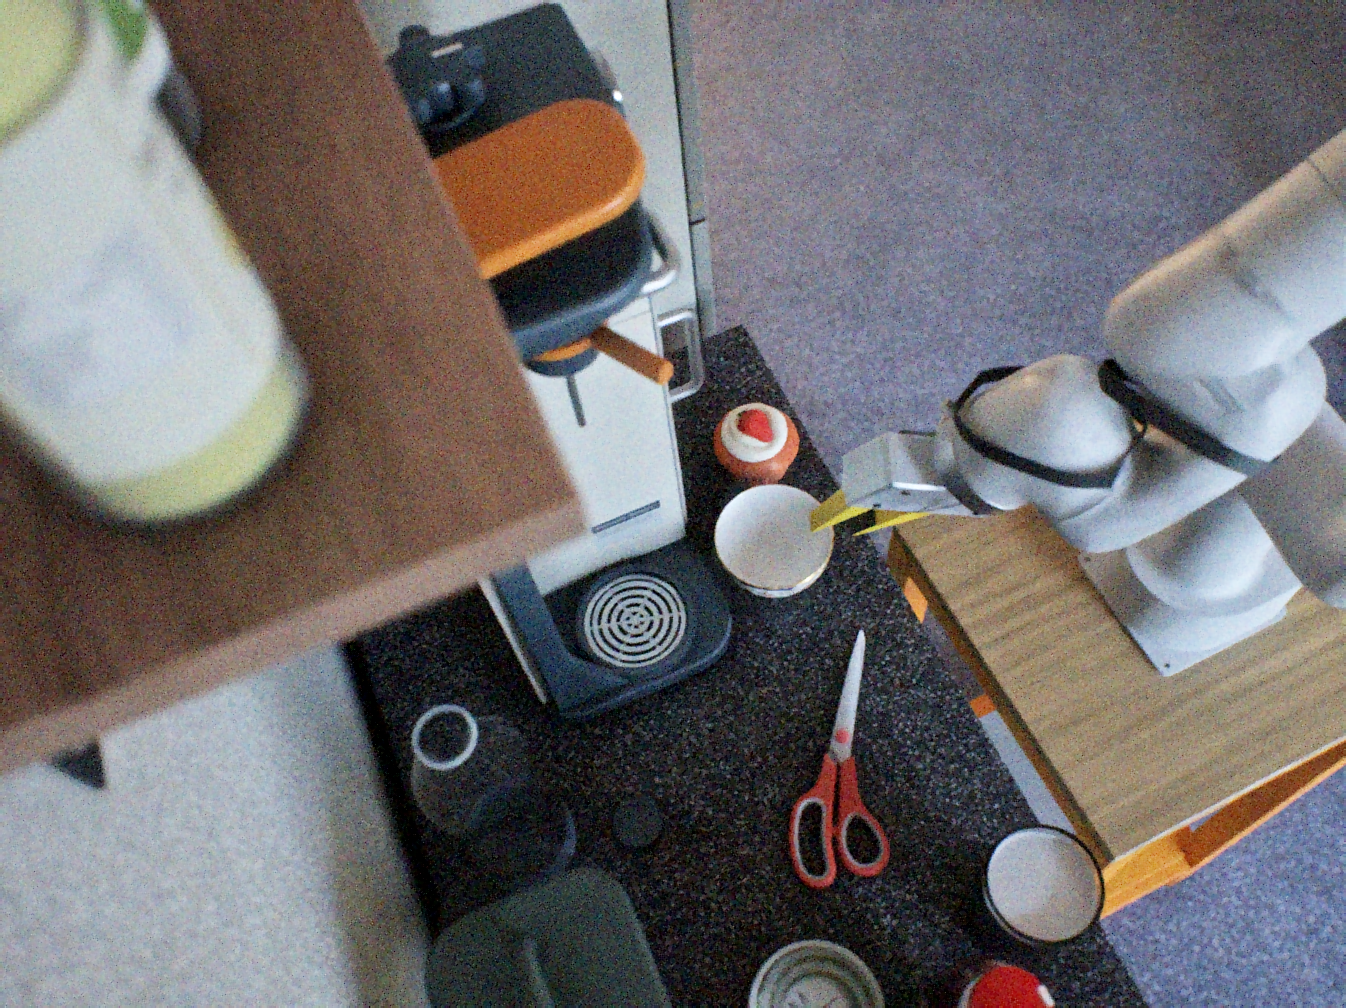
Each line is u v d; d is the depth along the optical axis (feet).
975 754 3.021
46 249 0.715
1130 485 2.192
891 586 3.278
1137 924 5.529
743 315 7.545
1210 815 5.755
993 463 2.274
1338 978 5.350
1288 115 8.072
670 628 3.178
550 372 2.052
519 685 3.211
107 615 0.951
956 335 7.339
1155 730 3.155
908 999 2.741
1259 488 2.572
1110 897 5.178
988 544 3.472
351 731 3.004
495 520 0.969
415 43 1.995
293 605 0.943
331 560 0.962
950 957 2.781
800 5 9.034
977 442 2.270
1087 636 3.304
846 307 7.515
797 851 2.895
